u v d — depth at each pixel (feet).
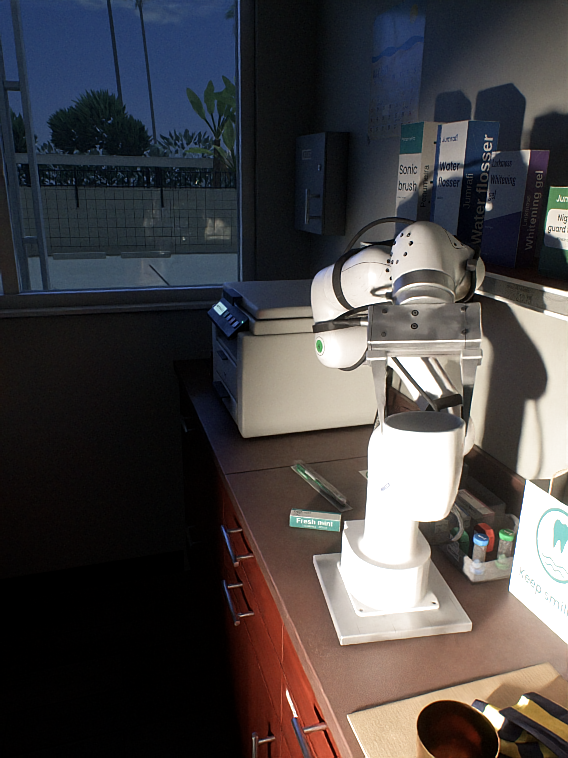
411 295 2.336
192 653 6.629
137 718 5.822
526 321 3.621
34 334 6.531
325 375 4.949
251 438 4.970
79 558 7.514
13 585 7.335
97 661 6.497
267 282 5.777
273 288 5.465
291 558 3.405
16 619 7.090
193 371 6.664
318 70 6.478
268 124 6.588
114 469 7.289
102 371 6.878
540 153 2.854
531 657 2.724
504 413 3.895
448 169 3.413
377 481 2.817
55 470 7.071
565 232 2.623
